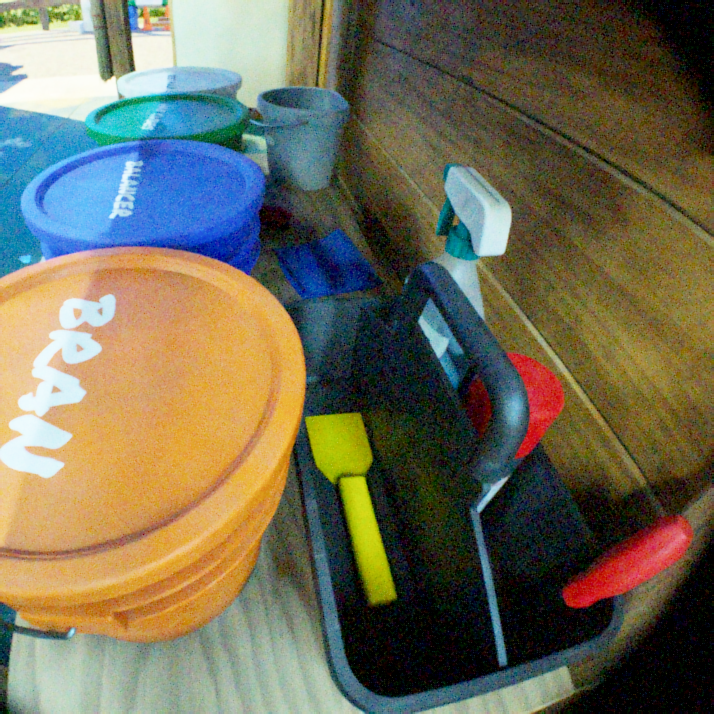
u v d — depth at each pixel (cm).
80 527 17.9
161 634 29.9
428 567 33.6
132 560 16.3
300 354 25.5
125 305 29.5
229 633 33.6
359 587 36.6
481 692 21.6
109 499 19.0
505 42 45.0
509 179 47.3
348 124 109.1
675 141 26.6
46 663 30.4
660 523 22.2
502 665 23.0
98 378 24.4
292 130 89.2
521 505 35.7
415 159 71.7
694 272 26.4
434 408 32.1
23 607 18.6
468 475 27.4
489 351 24.4
